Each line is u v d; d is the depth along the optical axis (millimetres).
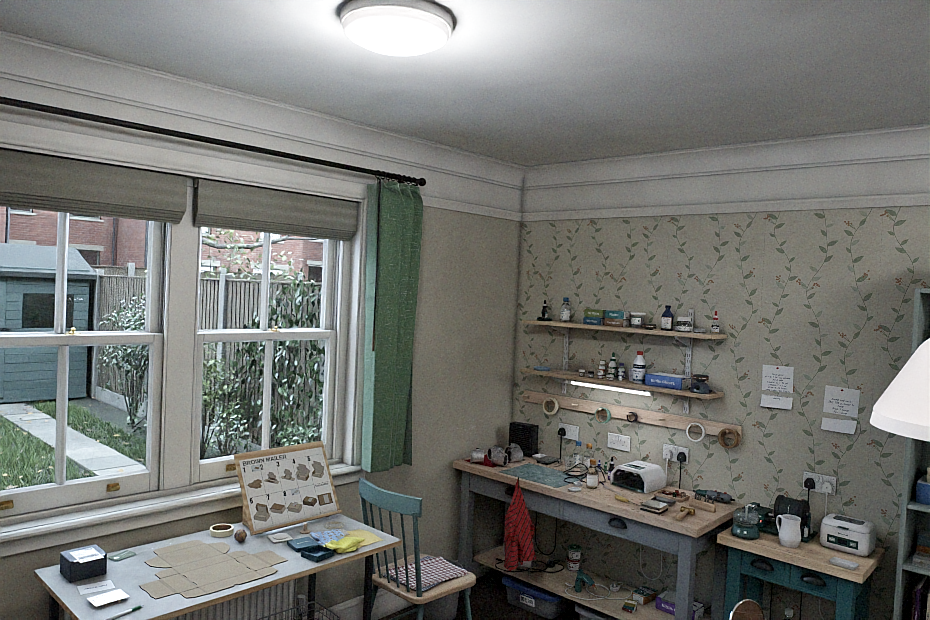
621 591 3727
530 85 2605
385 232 3444
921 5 1737
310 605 3170
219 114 2905
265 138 3093
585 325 3892
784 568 2944
